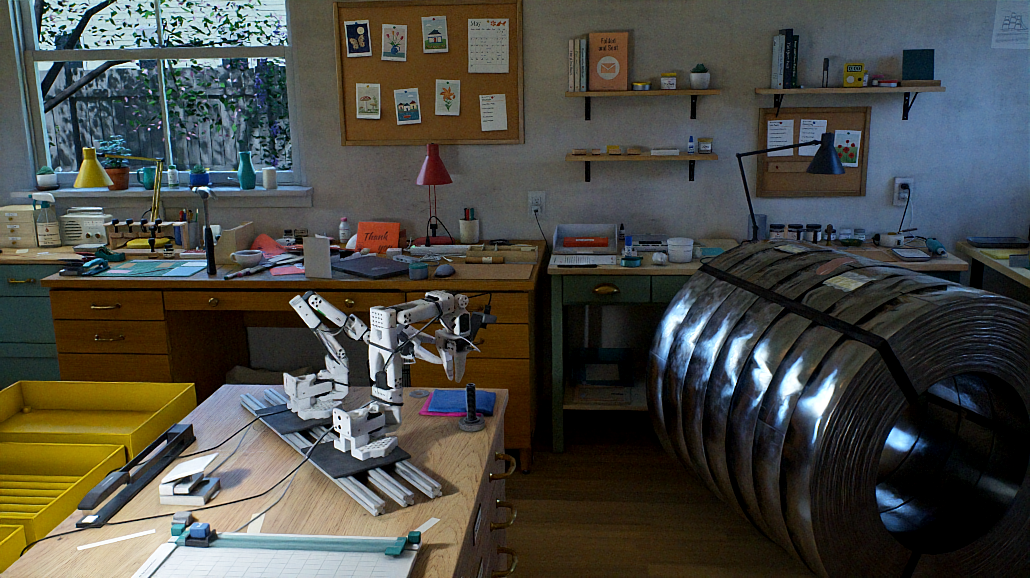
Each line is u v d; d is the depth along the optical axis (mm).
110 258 3759
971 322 2356
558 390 3629
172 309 3451
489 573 1815
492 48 3925
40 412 2153
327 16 3969
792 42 3663
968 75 3789
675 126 3942
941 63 3788
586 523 3124
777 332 2576
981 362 2396
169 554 1354
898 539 2537
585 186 4036
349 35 3966
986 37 3750
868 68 3818
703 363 2789
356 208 4152
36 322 3908
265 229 4213
